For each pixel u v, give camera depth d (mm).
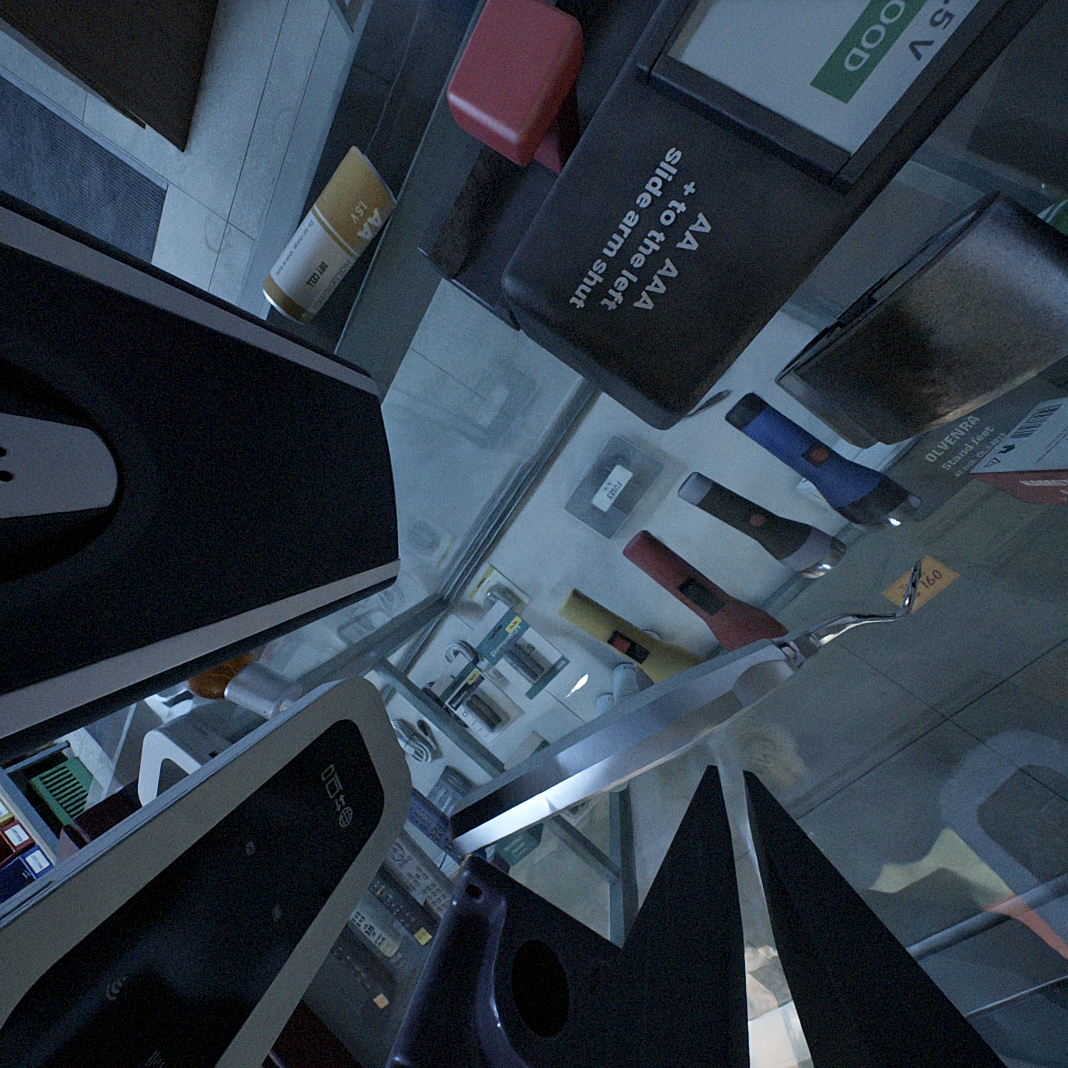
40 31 908
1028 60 206
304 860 89
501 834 99
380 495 103
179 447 55
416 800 459
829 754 898
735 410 277
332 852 96
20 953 51
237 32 1090
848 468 256
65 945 55
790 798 943
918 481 335
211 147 1186
